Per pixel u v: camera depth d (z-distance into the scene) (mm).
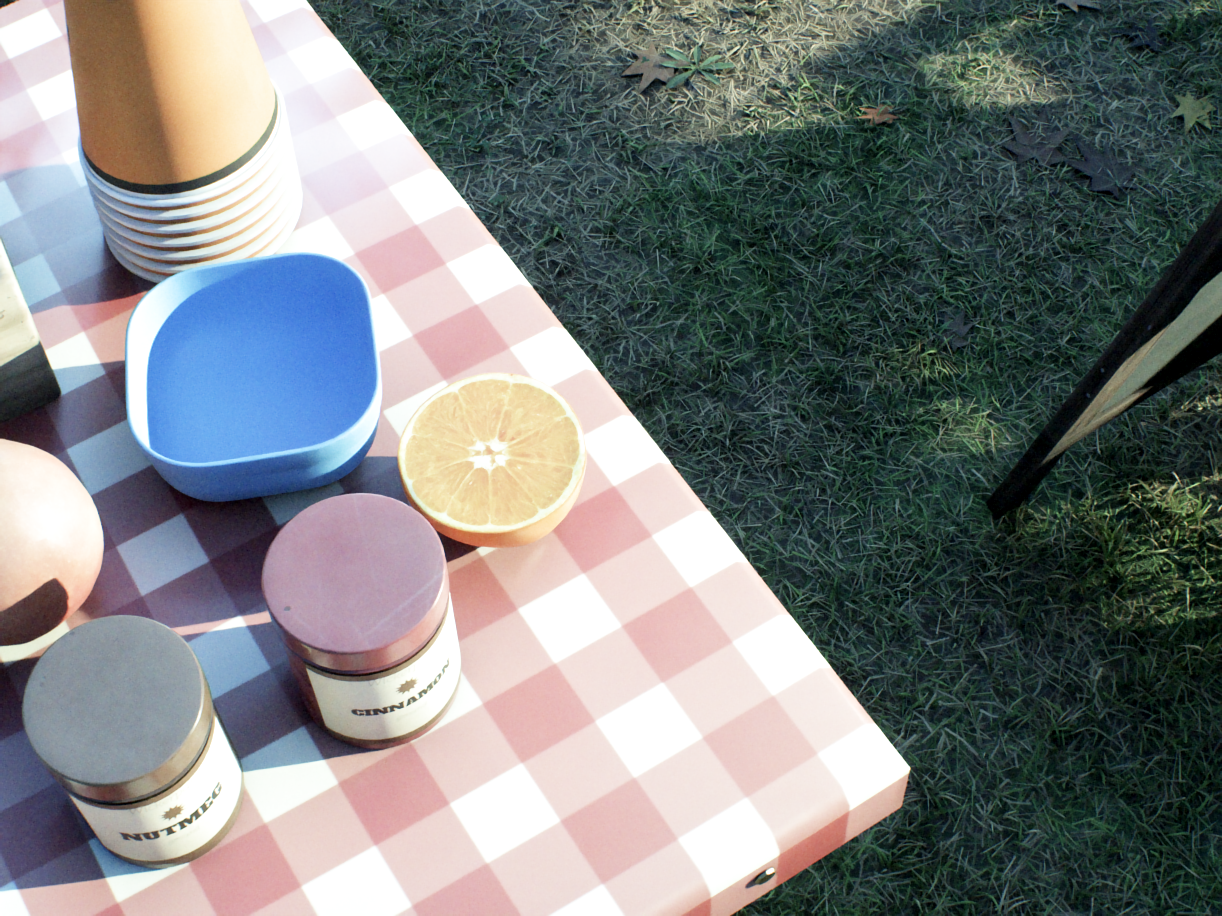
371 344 673
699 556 658
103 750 529
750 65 2112
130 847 567
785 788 603
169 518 667
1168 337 1469
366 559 569
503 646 636
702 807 599
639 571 654
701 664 631
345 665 556
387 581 565
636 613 643
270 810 597
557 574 653
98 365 711
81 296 732
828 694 624
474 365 710
